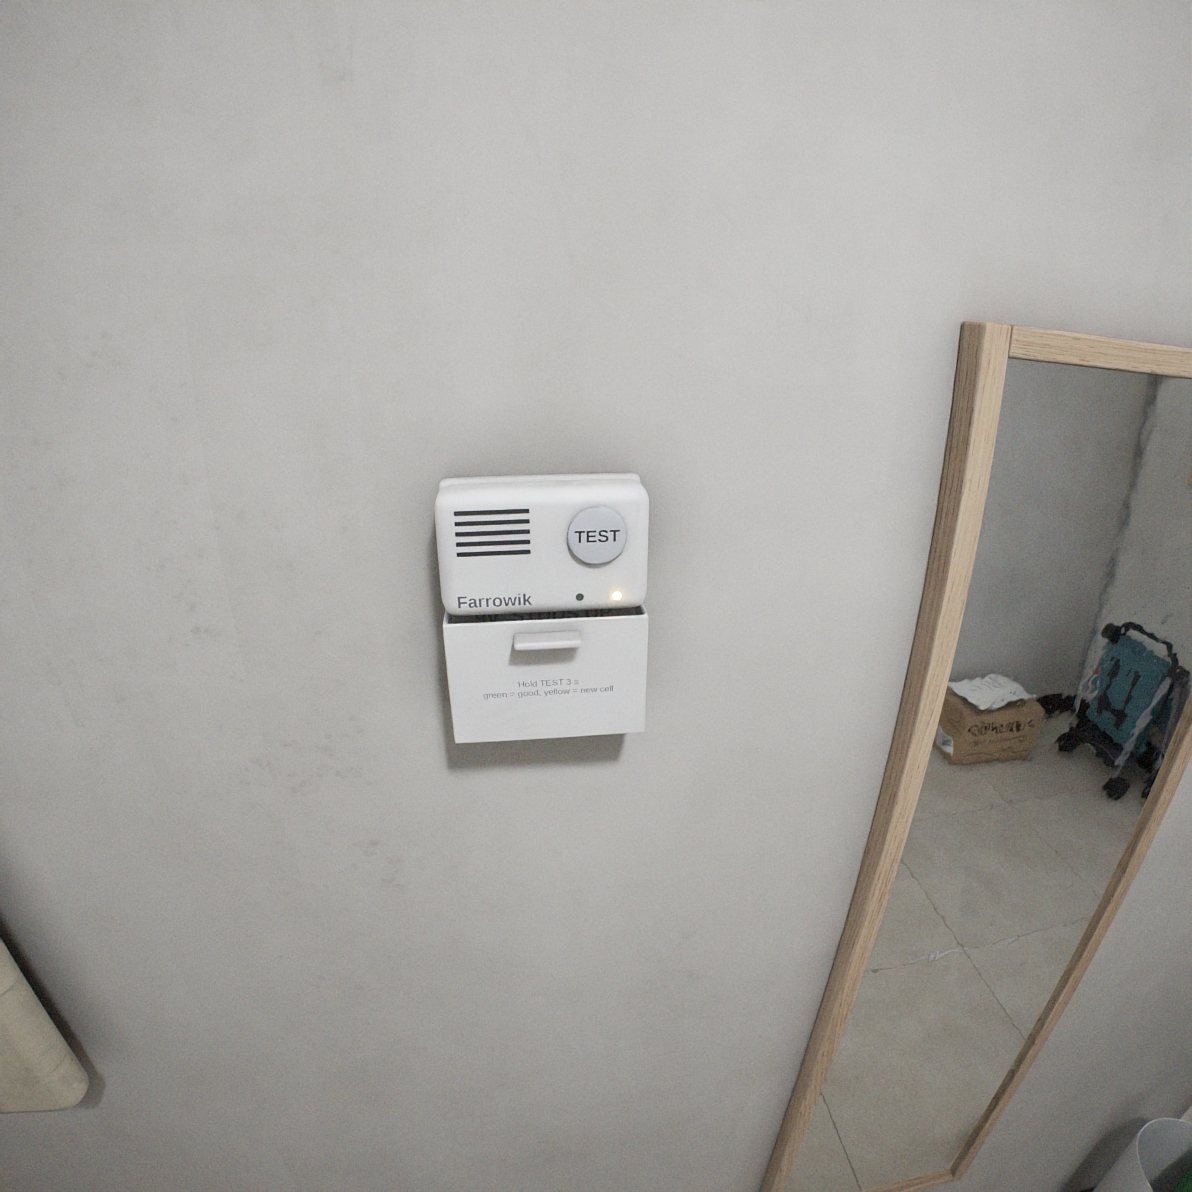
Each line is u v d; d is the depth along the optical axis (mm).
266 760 472
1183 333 440
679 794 533
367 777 489
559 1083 677
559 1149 741
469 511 378
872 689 521
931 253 397
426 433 402
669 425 421
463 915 555
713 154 360
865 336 414
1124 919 728
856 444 442
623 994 625
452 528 380
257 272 350
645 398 412
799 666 503
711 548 456
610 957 600
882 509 463
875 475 452
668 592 465
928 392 434
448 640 406
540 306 383
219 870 506
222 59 303
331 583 429
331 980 570
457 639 407
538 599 404
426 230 357
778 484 445
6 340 338
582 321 389
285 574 422
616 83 338
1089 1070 894
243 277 350
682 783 529
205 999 564
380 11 306
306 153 330
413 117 331
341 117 325
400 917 548
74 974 534
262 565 418
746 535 456
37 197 313
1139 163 387
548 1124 712
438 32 315
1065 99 366
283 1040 599
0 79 289
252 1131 660
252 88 311
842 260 393
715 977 633
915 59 349
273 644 439
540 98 336
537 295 380
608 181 360
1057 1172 1061
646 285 386
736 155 362
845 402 429
